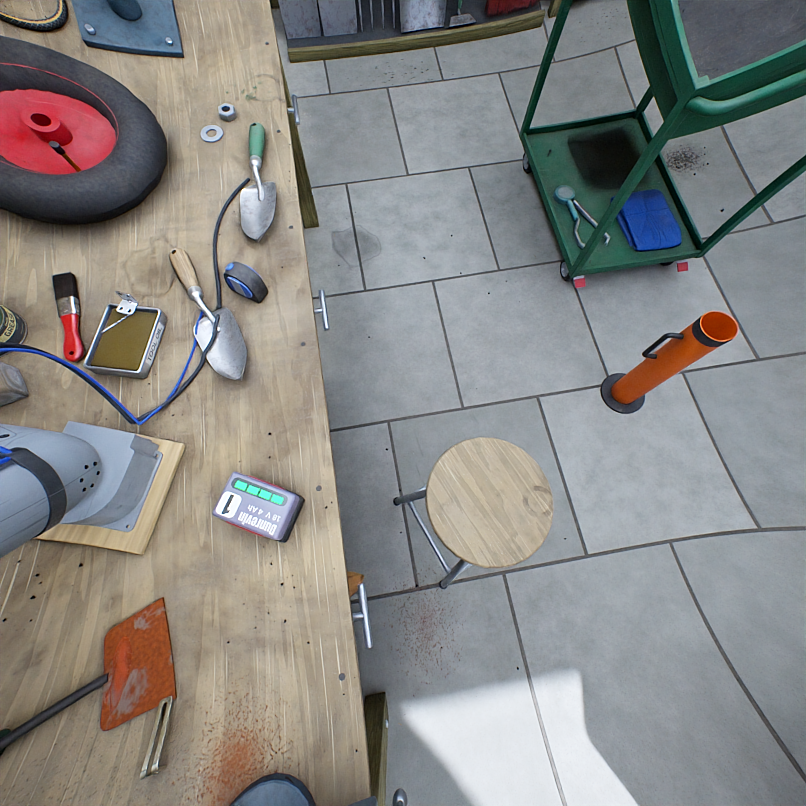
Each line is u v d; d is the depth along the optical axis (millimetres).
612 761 1370
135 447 685
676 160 2181
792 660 1475
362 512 1595
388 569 1531
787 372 1799
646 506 1612
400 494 1618
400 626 1471
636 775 1366
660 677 1436
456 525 1007
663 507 1612
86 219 879
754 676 1454
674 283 1943
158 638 658
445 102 2317
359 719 629
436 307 1894
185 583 687
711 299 1916
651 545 1566
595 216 1885
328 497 733
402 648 1449
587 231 1857
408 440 1689
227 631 665
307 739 622
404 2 2393
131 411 782
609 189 1936
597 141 1971
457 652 1446
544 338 1846
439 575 1525
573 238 1844
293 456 756
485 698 1404
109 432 678
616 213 1458
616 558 1550
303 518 721
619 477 1648
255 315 851
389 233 2026
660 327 1868
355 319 1871
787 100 1271
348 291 1918
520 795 1339
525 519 1013
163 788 613
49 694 648
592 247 1616
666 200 1915
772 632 1493
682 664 1450
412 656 1441
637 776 1366
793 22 1184
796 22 1183
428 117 2279
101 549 704
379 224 2043
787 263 1973
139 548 691
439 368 1795
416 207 2079
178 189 955
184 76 1066
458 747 1364
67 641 665
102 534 699
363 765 613
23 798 623
